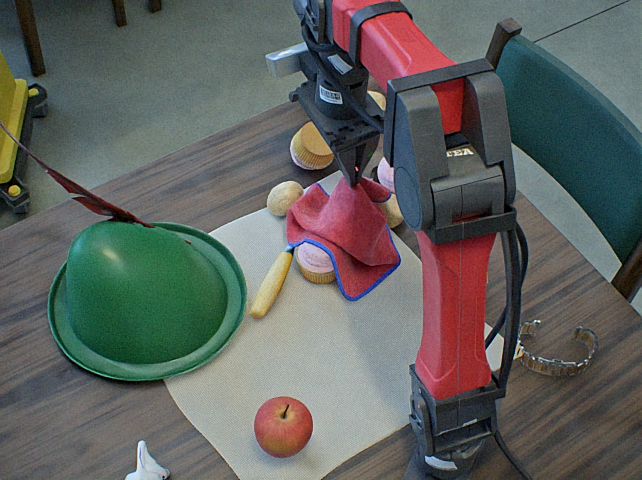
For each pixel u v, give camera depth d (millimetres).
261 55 2566
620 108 2503
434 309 903
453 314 888
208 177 1313
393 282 1219
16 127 2177
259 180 1313
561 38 2664
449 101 817
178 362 1128
